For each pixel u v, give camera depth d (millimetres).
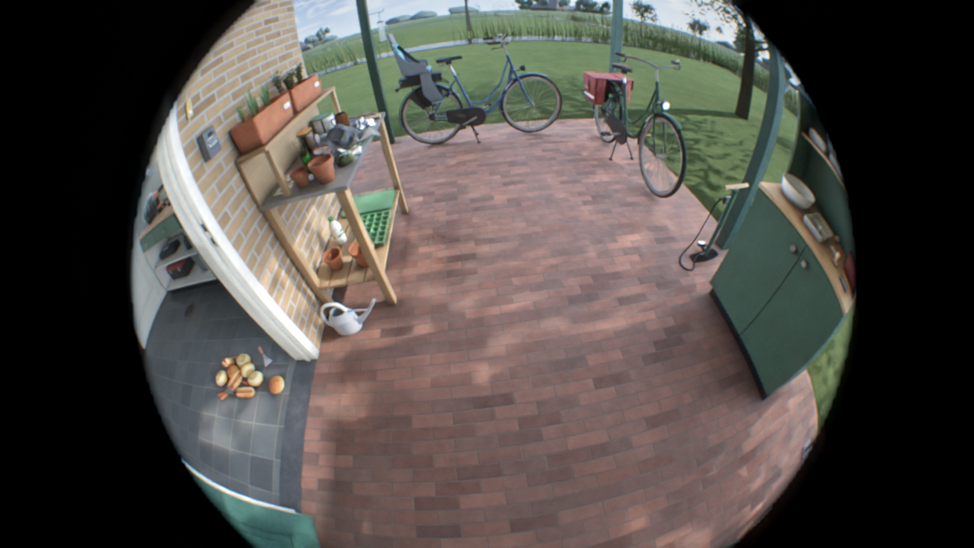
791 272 960
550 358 1538
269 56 1091
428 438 1293
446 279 1943
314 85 1407
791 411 1080
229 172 958
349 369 1544
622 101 2597
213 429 1213
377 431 1315
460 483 1150
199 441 1118
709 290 1737
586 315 1697
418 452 1248
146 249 1467
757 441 1049
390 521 1023
